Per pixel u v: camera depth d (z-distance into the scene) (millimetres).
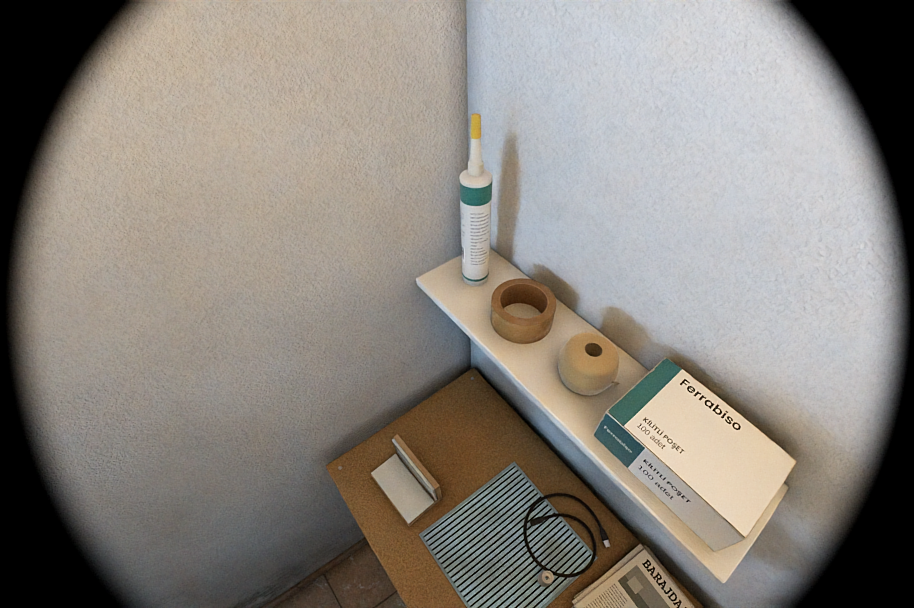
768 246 363
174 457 690
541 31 455
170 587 932
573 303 665
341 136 540
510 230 712
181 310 541
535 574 805
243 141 464
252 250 559
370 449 1009
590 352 558
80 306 442
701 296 456
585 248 580
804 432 411
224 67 402
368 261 710
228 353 637
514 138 589
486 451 997
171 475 710
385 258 732
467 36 558
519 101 544
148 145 399
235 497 880
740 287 409
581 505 900
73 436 526
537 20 450
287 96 464
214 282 550
